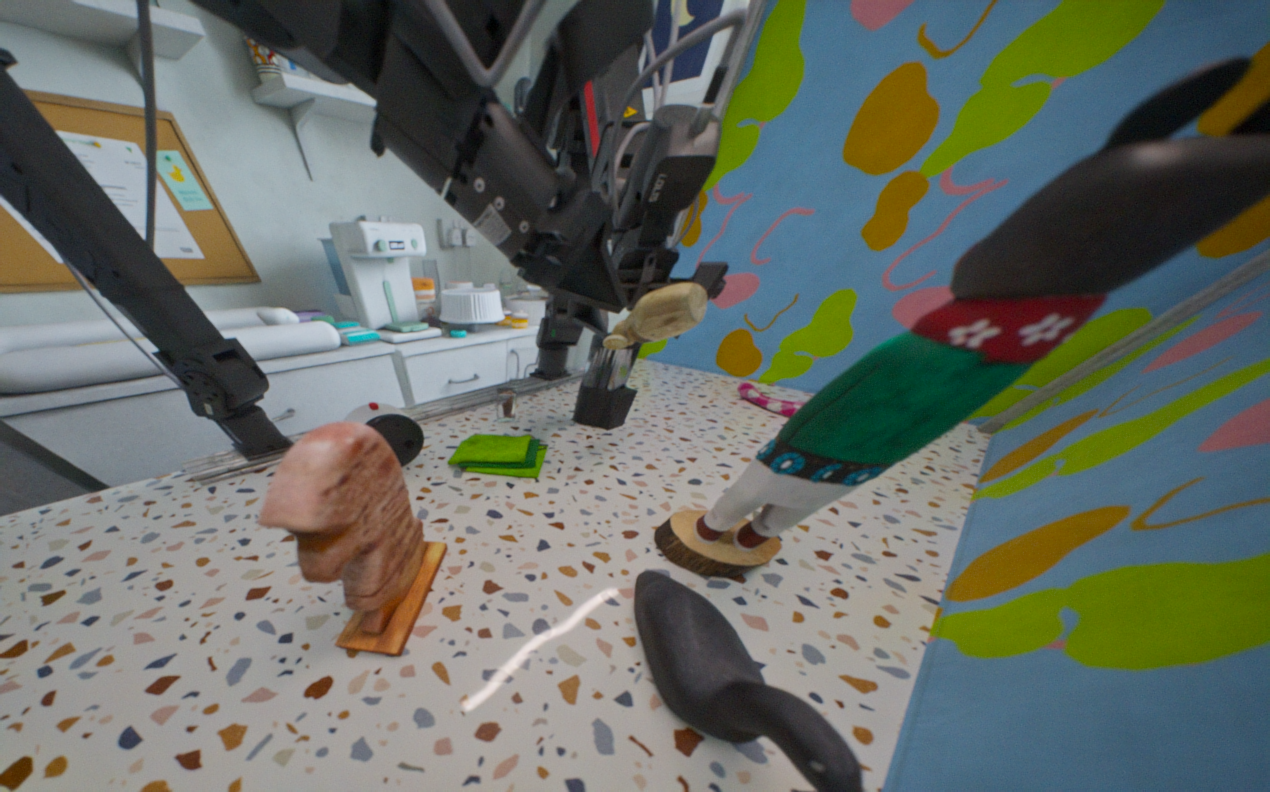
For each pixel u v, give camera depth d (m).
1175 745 0.122
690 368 0.803
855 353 0.604
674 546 0.307
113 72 0.630
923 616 0.273
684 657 0.201
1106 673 0.156
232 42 0.682
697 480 0.426
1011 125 0.395
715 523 0.272
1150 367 0.359
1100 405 0.367
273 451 0.423
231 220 0.846
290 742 0.200
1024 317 0.124
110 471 0.721
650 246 0.300
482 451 0.431
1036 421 0.455
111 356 0.611
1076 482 0.287
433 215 1.107
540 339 0.605
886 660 0.244
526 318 1.222
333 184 0.913
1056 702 0.160
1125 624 0.167
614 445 0.497
